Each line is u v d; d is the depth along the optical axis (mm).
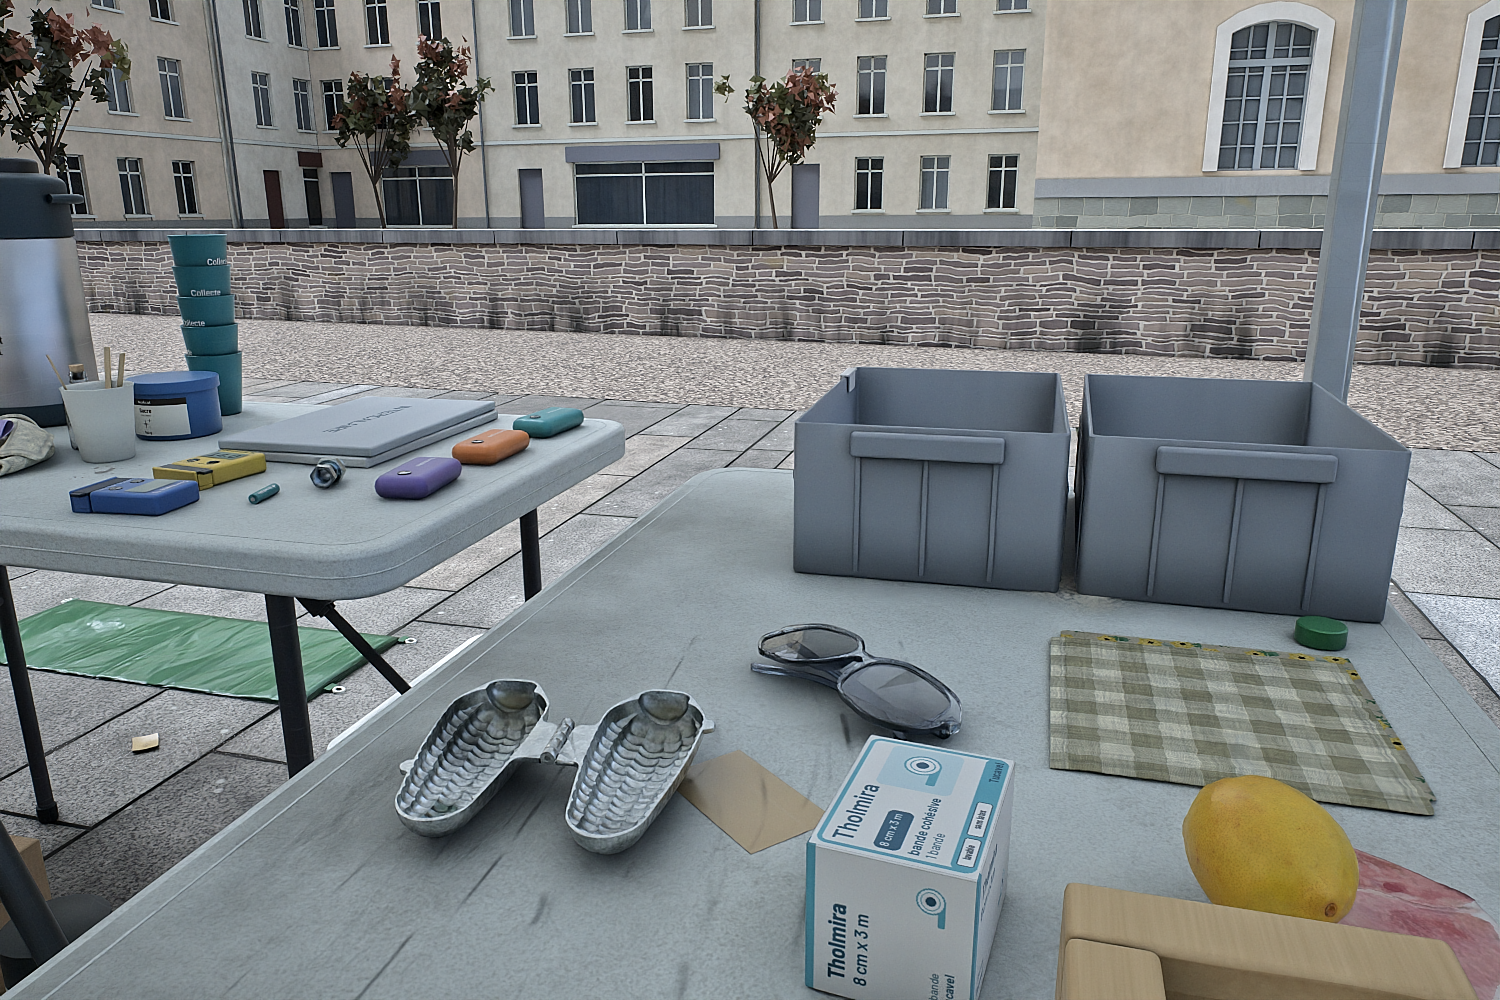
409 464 1080
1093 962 193
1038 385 1024
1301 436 968
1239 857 372
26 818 1842
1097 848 466
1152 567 745
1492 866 452
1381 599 708
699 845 470
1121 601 758
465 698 555
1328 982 190
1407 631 701
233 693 2288
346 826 487
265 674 2371
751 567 836
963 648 679
